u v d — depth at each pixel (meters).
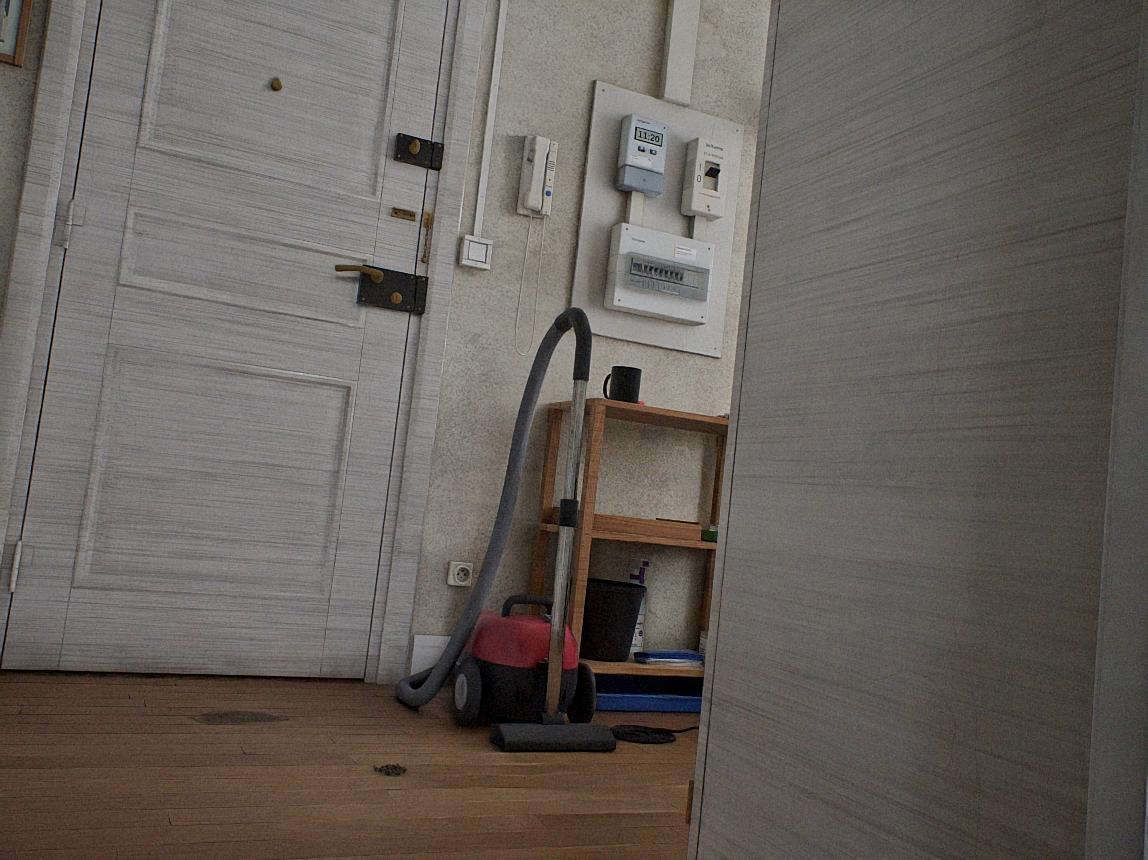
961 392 0.889
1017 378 0.837
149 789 1.615
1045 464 0.801
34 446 2.363
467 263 2.779
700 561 3.098
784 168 1.181
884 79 1.041
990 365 0.864
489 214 2.844
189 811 1.532
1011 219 0.865
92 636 2.401
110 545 2.424
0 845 1.332
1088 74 0.816
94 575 2.412
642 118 2.971
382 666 2.670
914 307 0.956
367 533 2.676
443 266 2.766
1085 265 0.793
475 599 2.337
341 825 1.540
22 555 2.343
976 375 0.877
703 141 3.047
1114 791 0.666
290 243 2.612
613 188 2.991
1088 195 0.800
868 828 0.922
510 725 2.143
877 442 0.977
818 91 1.141
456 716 2.306
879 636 0.940
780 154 1.192
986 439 0.857
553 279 2.920
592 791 1.873
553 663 2.210
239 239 2.569
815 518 1.045
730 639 1.152
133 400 2.454
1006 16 0.903
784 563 1.082
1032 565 0.800
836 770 0.969
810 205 1.125
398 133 2.718
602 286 2.967
